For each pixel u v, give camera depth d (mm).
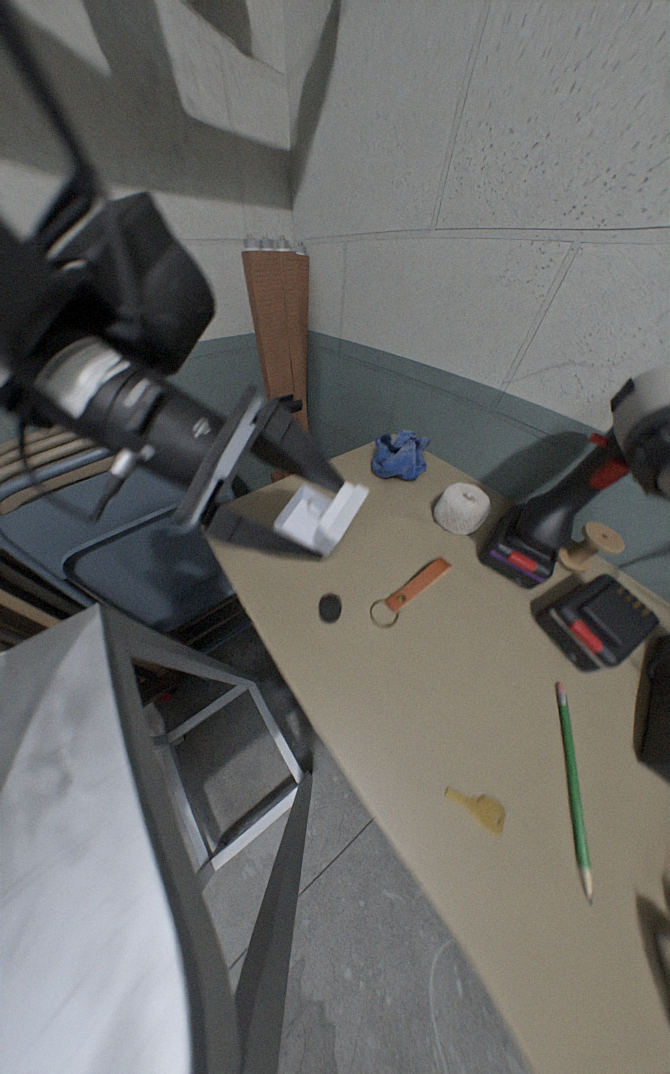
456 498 325
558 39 169
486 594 290
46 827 148
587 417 275
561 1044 109
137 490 488
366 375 524
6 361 79
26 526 389
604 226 189
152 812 168
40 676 213
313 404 742
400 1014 482
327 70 278
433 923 568
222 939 541
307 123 327
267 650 1066
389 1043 464
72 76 243
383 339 446
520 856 150
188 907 142
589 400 265
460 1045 466
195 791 753
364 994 496
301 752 839
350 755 193
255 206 405
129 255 100
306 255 467
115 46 247
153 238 105
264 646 1076
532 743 196
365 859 660
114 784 168
